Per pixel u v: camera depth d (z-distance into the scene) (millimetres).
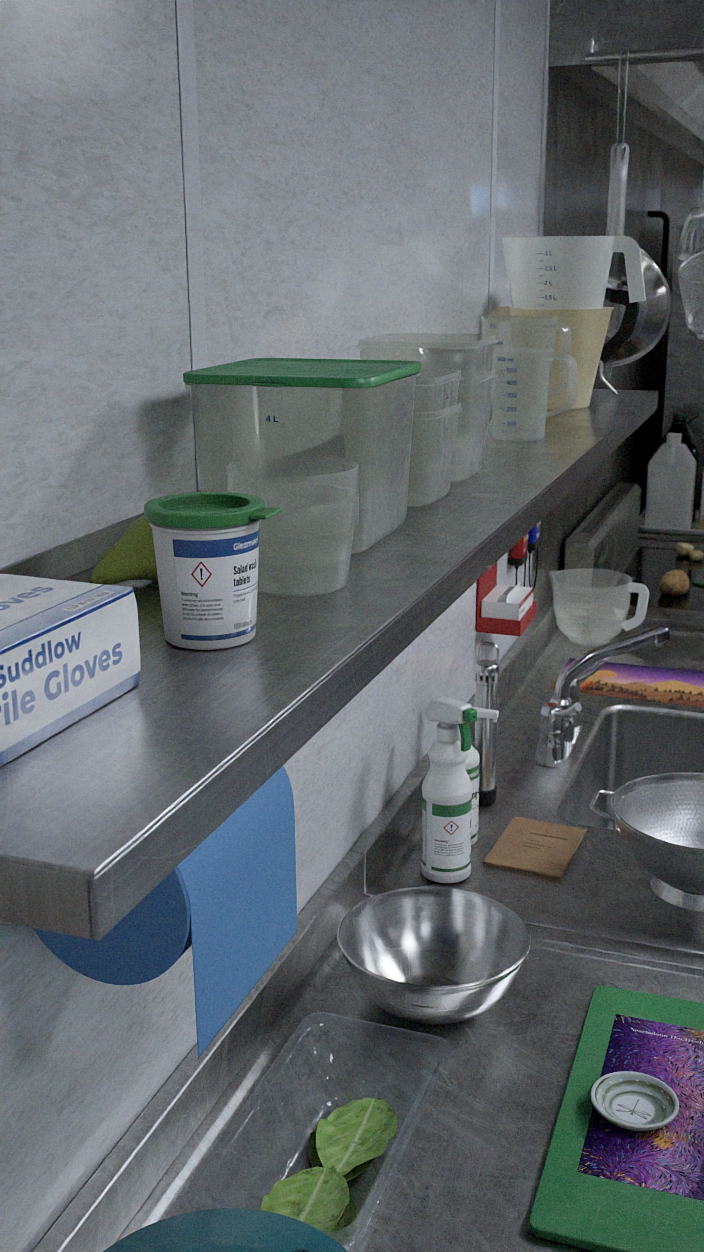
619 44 2560
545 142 2664
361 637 905
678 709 2646
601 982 1667
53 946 1011
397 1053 1524
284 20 1398
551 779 2304
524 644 2838
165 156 1179
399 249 1844
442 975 1681
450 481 1505
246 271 1366
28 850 588
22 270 986
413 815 2095
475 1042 1544
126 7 1092
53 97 1003
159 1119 1297
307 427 1572
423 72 1873
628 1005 1596
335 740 1778
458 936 1706
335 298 1621
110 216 1099
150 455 1204
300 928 1657
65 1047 1156
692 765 2656
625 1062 1484
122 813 625
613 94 3112
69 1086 1170
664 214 4206
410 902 1717
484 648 2580
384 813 1992
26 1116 1105
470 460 1652
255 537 875
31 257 995
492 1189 1303
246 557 869
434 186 1976
